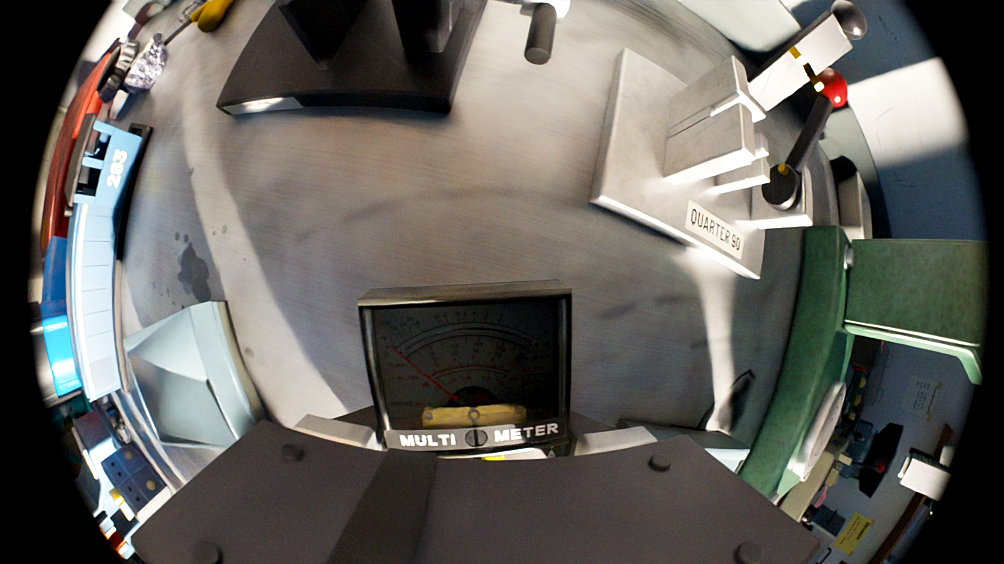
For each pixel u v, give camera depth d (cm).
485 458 8.6
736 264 11.8
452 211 10.5
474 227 10.6
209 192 8.1
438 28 7.1
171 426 5.2
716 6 10.3
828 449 17.4
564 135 11.0
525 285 8.7
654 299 12.2
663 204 10.7
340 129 9.4
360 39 7.9
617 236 11.6
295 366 9.6
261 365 9.3
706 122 7.9
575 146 11.1
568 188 11.2
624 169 10.3
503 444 8.1
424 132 10.0
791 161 8.2
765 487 11.6
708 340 13.1
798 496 17.5
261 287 9.2
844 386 10.9
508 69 10.4
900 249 5.5
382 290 8.3
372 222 10.0
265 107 8.0
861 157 11.8
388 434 7.5
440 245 10.5
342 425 6.8
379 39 8.0
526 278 11.1
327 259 9.7
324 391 9.9
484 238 10.7
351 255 9.9
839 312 10.8
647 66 10.3
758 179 8.5
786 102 14.6
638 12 11.3
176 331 5.8
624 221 11.7
